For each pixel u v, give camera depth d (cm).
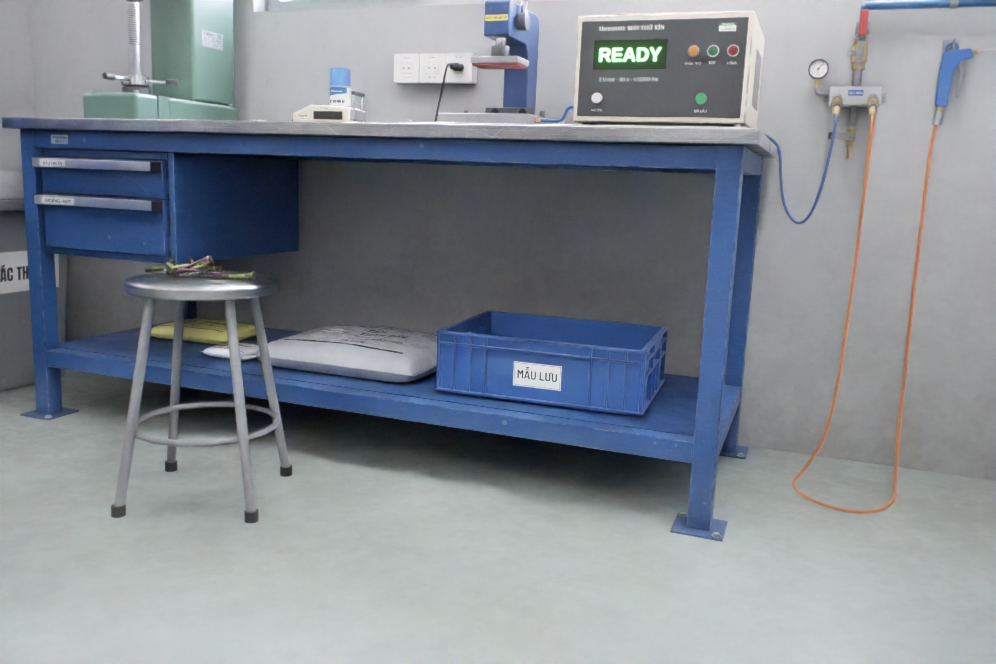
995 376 218.7
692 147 170.5
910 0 208.5
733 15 184.8
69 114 314.5
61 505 182.8
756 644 137.9
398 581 154.5
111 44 302.8
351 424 249.9
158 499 188.1
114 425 240.1
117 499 177.6
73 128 222.6
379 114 269.6
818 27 221.1
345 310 285.0
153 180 219.6
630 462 225.7
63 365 241.0
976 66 209.8
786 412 238.8
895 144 218.8
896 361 226.6
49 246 238.3
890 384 228.0
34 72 317.5
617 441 185.6
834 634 142.0
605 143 176.7
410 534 175.0
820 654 135.7
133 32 244.9
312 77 276.1
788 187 229.6
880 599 154.9
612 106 196.8
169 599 144.9
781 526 186.7
